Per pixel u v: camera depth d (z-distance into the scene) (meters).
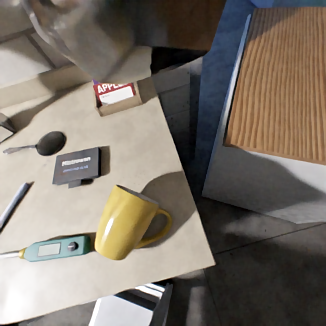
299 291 0.908
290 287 0.919
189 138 1.031
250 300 0.919
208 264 0.273
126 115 0.443
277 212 0.964
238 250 1.026
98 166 0.369
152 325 0.534
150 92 0.467
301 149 0.451
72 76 0.499
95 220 0.333
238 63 0.659
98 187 0.364
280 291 0.918
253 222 1.081
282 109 0.514
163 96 0.686
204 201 1.185
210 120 1.476
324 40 0.611
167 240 0.298
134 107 0.451
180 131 0.945
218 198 1.105
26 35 0.410
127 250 0.253
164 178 0.350
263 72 0.591
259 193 0.780
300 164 0.472
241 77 0.597
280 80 0.564
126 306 0.787
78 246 0.296
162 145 0.386
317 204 0.683
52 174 0.396
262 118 0.511
